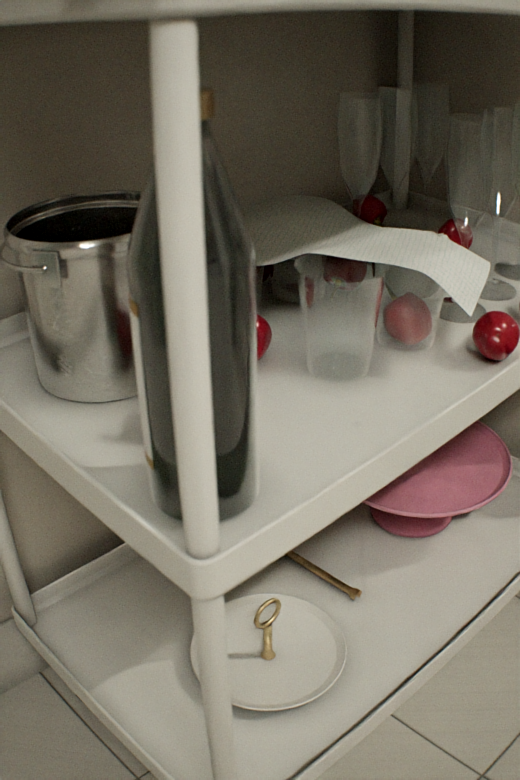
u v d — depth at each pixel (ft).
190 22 1.019
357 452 1.953
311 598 3.106
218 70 2.781
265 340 2.295
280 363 2.350
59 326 2.037
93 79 2.432
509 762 2.821
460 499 3.156
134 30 2.455
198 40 2.658
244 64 2.854
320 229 2.470
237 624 2.954
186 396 1.328
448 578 3.179
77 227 2.309
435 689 3.200
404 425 2.054
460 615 2.990
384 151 3.652
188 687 2.709
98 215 2.309
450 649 2.763
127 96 2.556
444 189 3.658
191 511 1.460
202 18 2.626
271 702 2.607
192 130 1.103
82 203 2.299
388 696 2.655
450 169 3.584
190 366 1.296
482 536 3.400
